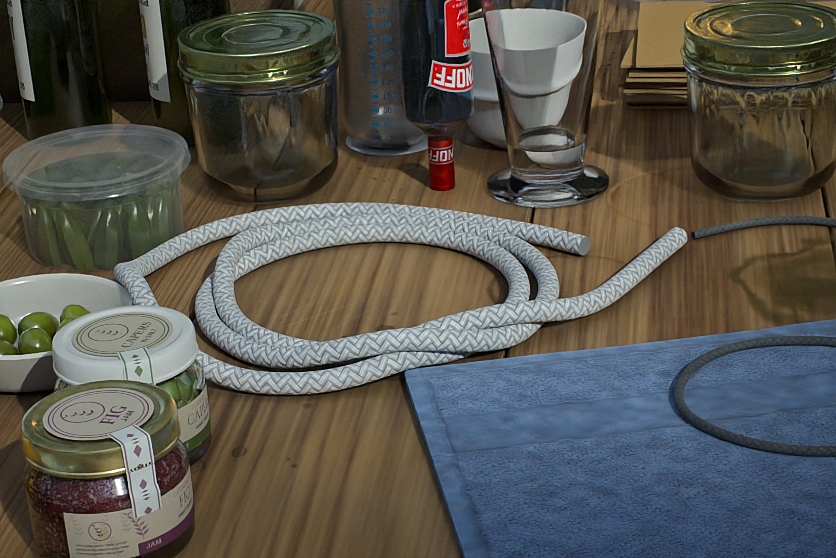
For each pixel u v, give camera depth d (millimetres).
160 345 762
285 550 716
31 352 848
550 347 865
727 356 837
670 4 1264
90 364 748
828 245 955
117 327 779
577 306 876
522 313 858
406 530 725
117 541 695
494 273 946
